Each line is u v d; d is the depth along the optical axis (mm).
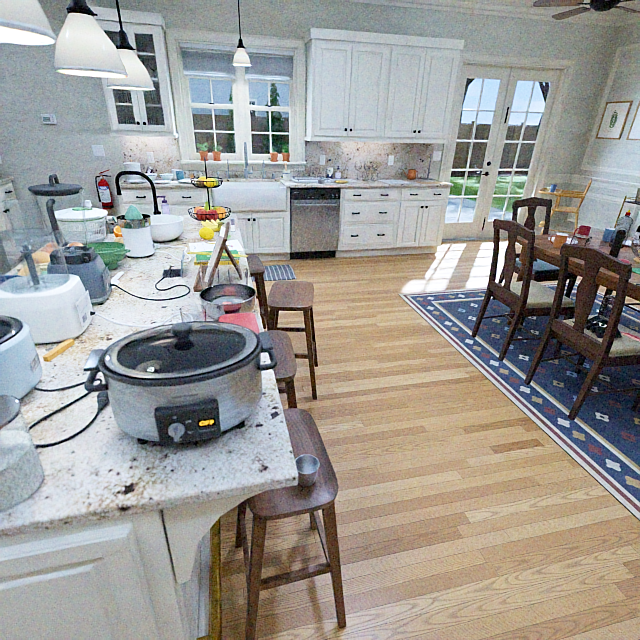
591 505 1882
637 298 2433
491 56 5111
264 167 4806
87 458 845
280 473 822
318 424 2321
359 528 1735
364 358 2990
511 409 2499
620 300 2077
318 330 3373
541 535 1735
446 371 2864
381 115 4789
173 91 4467
